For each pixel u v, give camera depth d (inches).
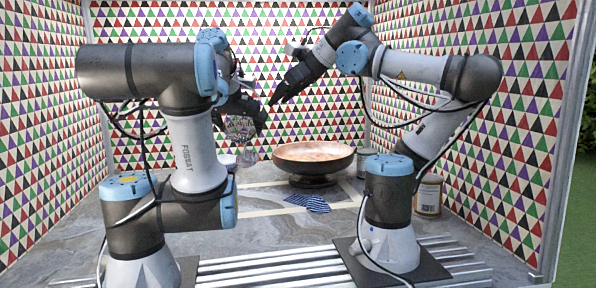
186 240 36.23
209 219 23.40
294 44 33.00
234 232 37.50
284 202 44.75
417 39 46.03
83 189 48.09
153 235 24.15
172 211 23.07
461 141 38.42
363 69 26.46
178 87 18.97
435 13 41.71
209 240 36.06
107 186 22.82
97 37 53.52
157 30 54.73
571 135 25.54
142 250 23.74
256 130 37.03
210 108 20.81
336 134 63.82
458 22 37.66
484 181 35.31
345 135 64.17
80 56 18.26
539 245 29.31
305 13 58.00
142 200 23.09
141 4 53.54
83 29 51.74
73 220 41.56
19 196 34.28
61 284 27.35
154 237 24.24
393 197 26.09
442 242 31.63
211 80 19.07
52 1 43.39
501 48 31.94
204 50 18.85
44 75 40.22
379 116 59.47
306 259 29.60
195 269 27.99
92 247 35.44
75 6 49.63
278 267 28.29
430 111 24.55
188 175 22.09
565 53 25.90
